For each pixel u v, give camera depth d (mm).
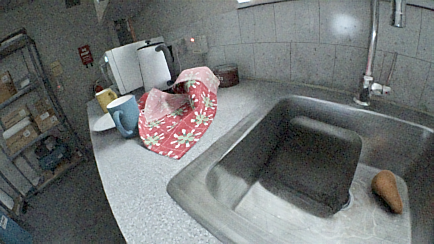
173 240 141
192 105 389
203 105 403
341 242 202
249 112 374
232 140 287
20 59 884
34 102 1189
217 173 253
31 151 1212
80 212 992
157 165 257
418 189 177
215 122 357
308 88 451
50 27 1097
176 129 328
